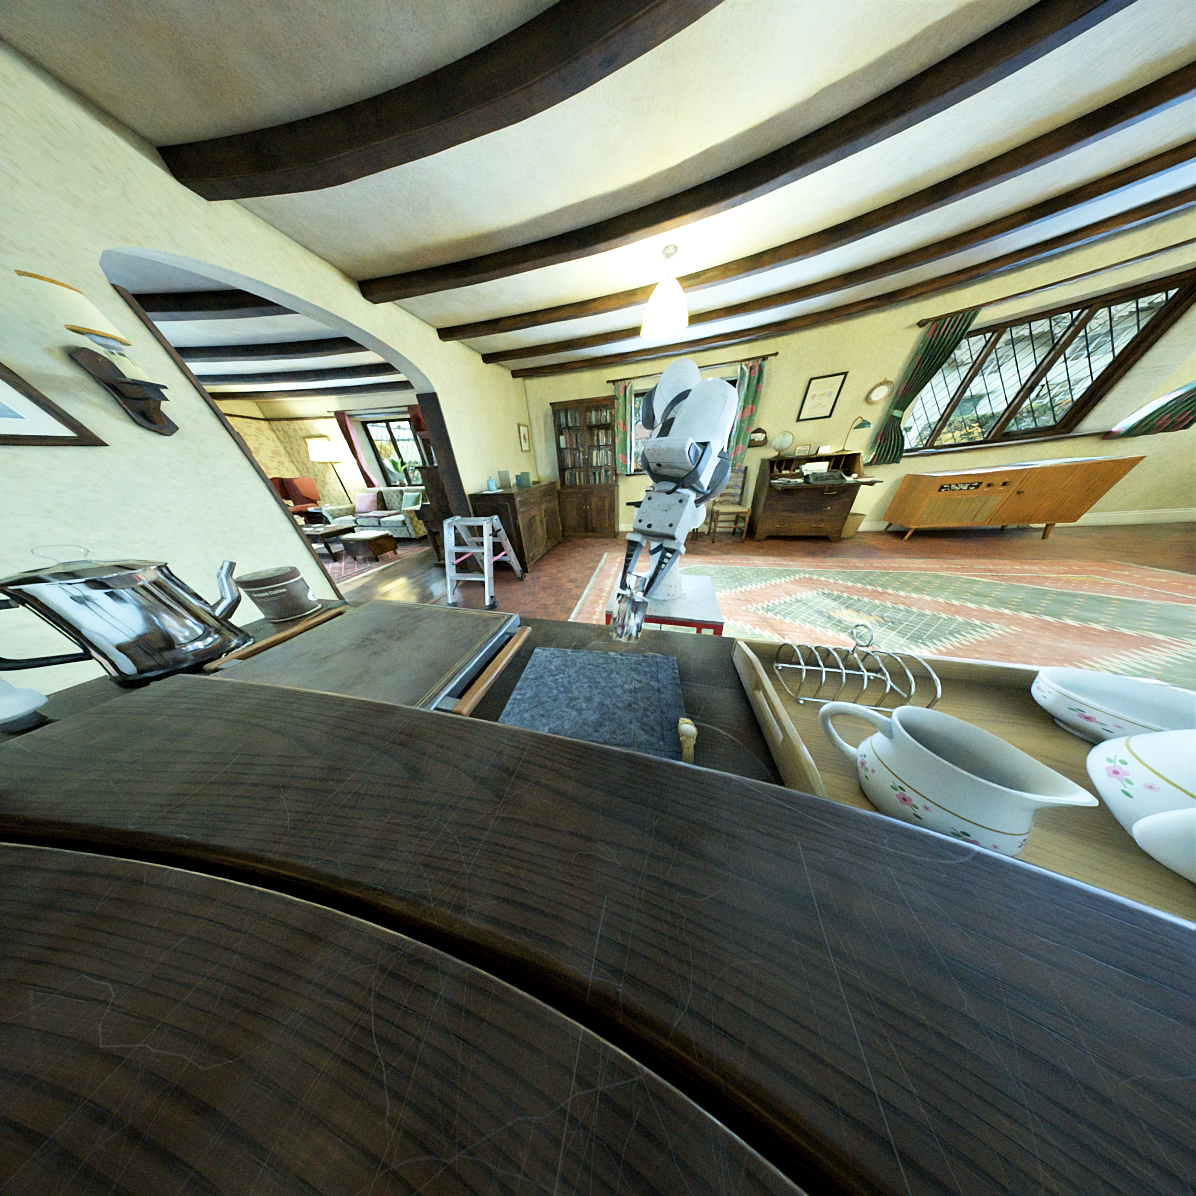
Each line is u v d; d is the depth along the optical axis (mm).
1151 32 1322
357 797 199
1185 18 1323
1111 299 2874
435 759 217
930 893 151
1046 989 134
